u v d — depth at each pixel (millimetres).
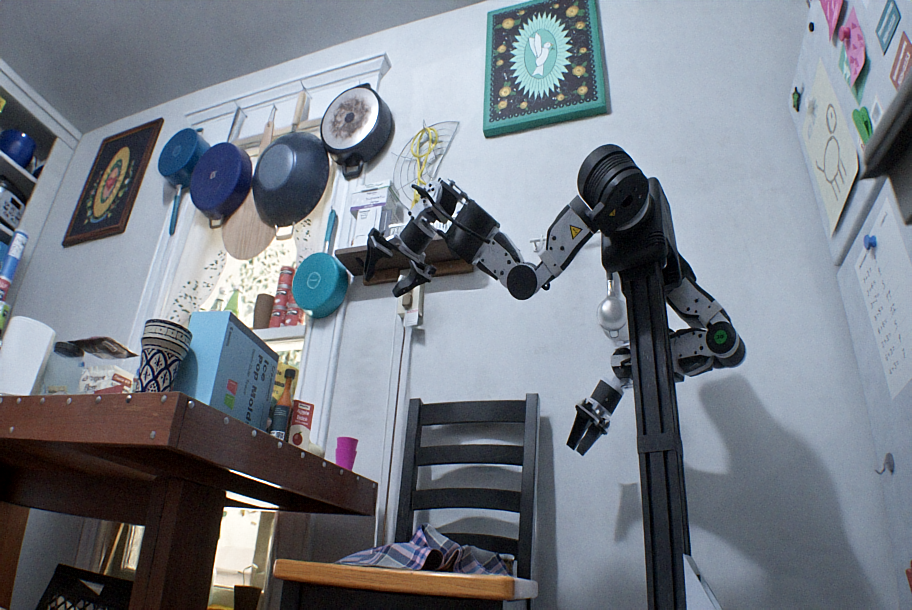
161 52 2351
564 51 1794
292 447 1026
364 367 1585
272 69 2398
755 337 1256
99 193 2475
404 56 2116
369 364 1584
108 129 2741
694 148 1519
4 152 2460
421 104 1968
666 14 1762
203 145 2184
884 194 916
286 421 1108
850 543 1019
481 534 1212
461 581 757
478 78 1925
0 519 1262
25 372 1313
